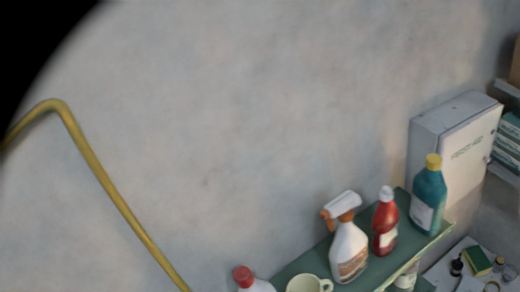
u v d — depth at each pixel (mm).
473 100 960
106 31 259
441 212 897
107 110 349
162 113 428
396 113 846
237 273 623
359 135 811
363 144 846
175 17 323
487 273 1801
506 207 1674
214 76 449
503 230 1798
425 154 953
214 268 757
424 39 700
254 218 752
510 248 1842
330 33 534
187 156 521
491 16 774
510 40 930
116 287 564
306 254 961
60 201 370
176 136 477
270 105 574
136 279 596
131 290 600
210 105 485
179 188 552
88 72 283
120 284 568
